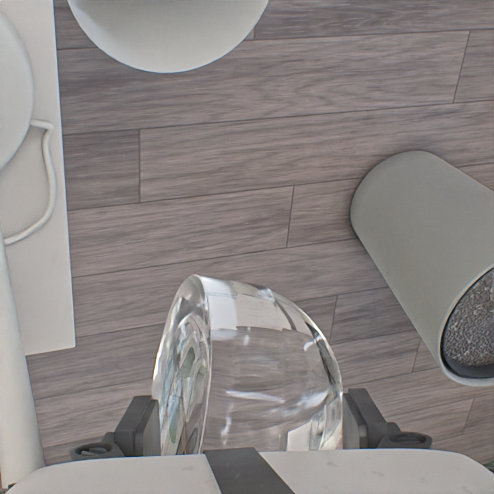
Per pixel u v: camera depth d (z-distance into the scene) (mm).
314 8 1357
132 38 1063
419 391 2075
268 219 1581
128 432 199
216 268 1606
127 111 1346
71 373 1631
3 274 332
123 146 1380
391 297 1834
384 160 1590
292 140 1495
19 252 560
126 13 1134
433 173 1501
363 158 1577
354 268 1740
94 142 1357
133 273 1542
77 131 1335
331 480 140
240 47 1351
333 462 153
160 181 1446
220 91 1385
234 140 1451
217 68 1358
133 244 1504
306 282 1714
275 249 1632
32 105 487
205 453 164
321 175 1565
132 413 216
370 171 1594
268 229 1596
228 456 158
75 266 1487
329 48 1411
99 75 1293
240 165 1486
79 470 157
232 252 1597
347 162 1569
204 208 1513
